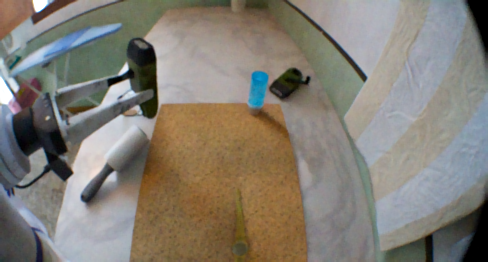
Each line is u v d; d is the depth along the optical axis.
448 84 0.055
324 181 0.279
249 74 0.472
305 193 0.270
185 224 0.247
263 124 0.361
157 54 0.565
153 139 0.346
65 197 0.264
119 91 0.453
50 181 1.150
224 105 0.397
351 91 0.319
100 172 0.277
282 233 0.230
